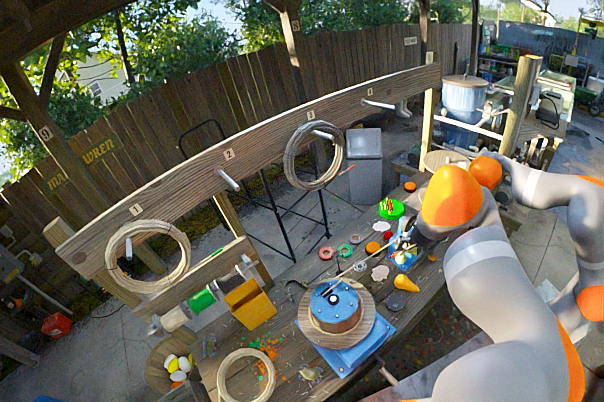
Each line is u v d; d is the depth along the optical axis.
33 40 0.829
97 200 1.702
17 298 1.902
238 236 0.877
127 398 1.472
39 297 1.966
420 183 1.477
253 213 2.938
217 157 0.655
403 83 0.947
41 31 0.834
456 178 0.412
